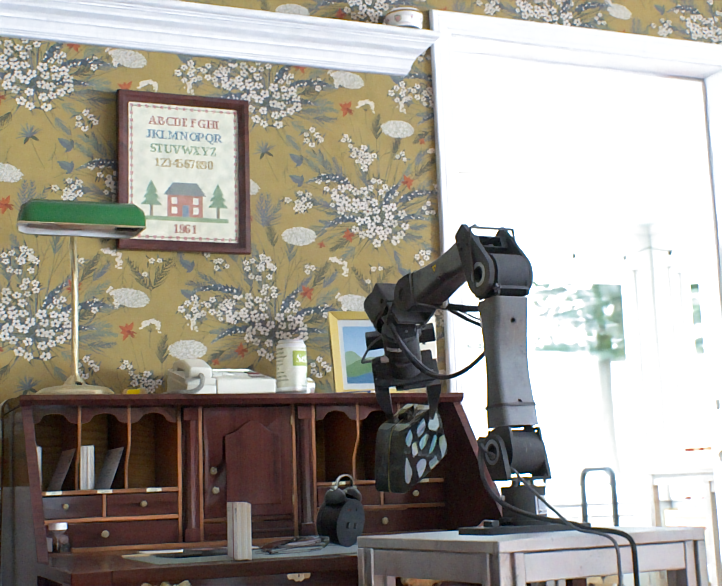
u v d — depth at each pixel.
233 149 2.950
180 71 2.952
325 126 3.072
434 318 3.095
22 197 2.765
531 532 1.751
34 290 2.743
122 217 2.520
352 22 3.051
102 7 2.839
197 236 2.888
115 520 2.487
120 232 2.638
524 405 1.821
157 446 2.719
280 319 2.948
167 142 2.891
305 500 2.633
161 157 2.881
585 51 3.404
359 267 3.046
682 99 4.980
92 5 2.829
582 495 6.962
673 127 5.375
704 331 3.648
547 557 1.595
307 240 3.006
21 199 2.764
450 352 3.083
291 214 3.001
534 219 7.166
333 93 3.095
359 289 3.037
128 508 2.500
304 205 3.017
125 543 2.487
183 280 2.874
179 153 2.899
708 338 3.621
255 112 3.008
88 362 2.762
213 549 2.107
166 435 2.647
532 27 3.332
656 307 7.440
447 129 3.187
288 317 2.956
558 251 7.256
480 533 1.727
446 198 3.150
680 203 6.880
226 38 2.973
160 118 2.893
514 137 5.443
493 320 1.838
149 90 2.916
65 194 2.803
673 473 6.524
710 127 3.638
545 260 7.213
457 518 2.703
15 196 2.760
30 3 2.784
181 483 2.548
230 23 2.955
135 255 2.841
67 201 2.509
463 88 4.743
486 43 3.312
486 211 6.910
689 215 7.126
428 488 2.752
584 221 7.270
